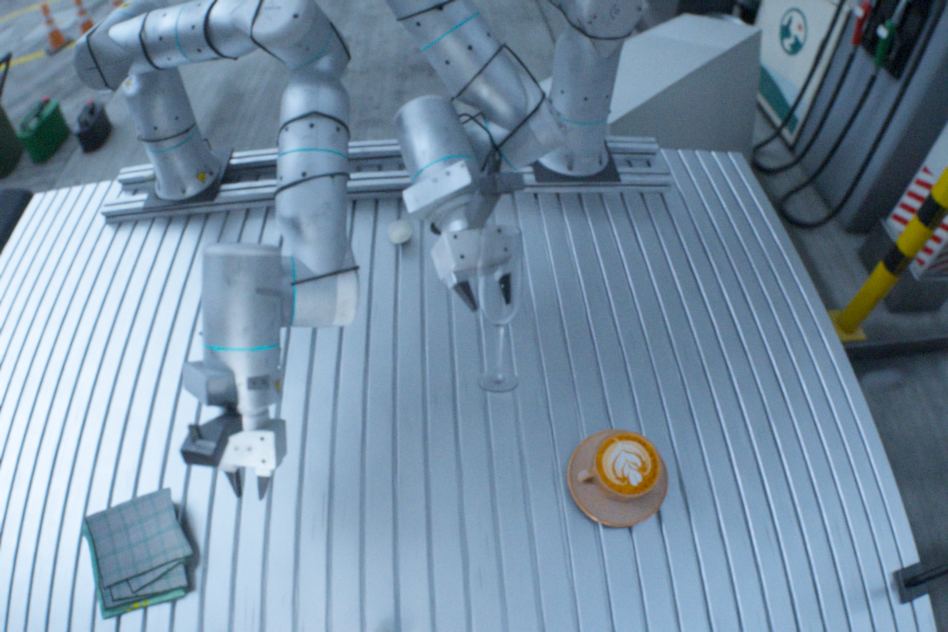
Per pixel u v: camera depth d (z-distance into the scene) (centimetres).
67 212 110.9
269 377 61.7
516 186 64.2
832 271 201.1
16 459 73.9
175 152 98.5
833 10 192.4
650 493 76.1
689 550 71.9
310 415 83.3
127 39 70.7
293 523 73.0
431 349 91.2
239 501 75.1
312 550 70.9
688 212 114.5
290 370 87.9
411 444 81.2
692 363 90.8
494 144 64.4
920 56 141.9
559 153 109.5
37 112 240.6
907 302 183.2
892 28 150.2
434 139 73.7
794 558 70.4
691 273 102.9
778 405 86.0
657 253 105.7
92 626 60.4
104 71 73.8
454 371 90.3
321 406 84.3
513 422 83.9
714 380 88.9
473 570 70.4
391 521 74.1
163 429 80.2
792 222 215.2
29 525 67.5
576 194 114.9
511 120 77.3
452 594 68.3
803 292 101.3
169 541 66.9
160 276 99.1
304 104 70.6
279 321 63.4
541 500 76.6
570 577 71.0
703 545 72.3
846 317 178.7
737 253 106.7
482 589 68.8
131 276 99.9
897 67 163.9
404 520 74.3
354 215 111.2
